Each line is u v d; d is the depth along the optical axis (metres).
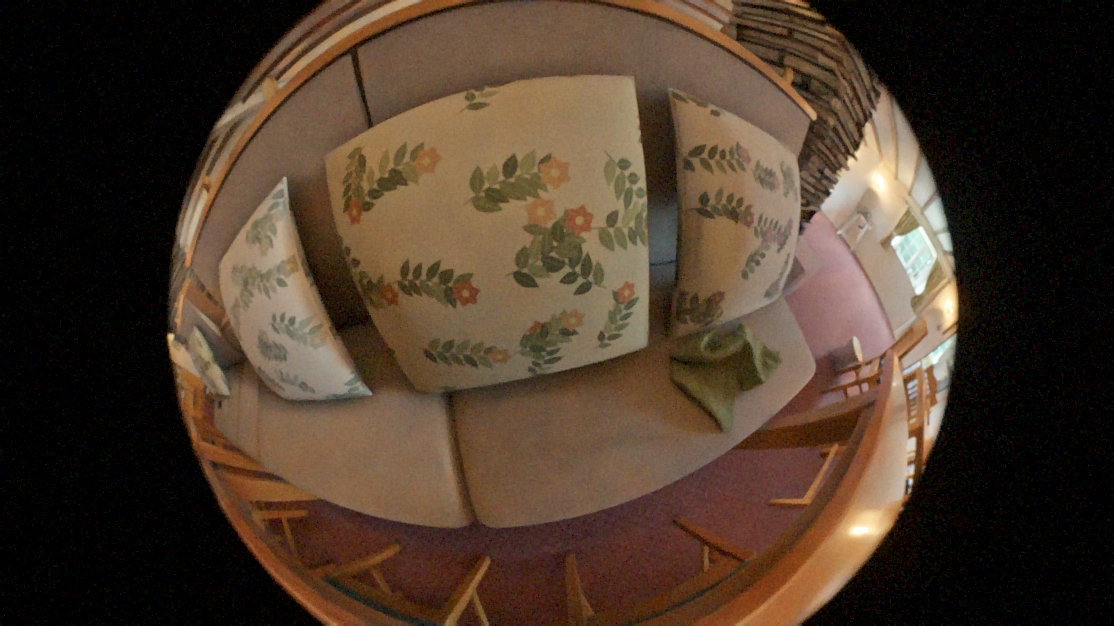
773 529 0.361
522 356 0.275
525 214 0.190
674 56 0.148
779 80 0.117
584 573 0.409
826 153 0.219
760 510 0.446
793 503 0.329
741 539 0.390
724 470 0.585
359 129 0.145
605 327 0.281
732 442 0.297
